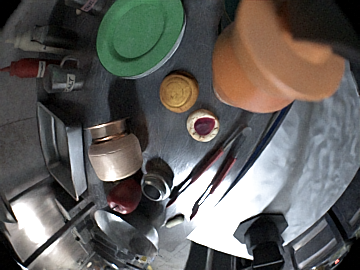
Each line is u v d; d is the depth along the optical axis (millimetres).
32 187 311
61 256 497
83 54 242
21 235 202
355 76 110
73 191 364
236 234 357
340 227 278
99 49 194
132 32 180
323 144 211
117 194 228
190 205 274
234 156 192
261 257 232
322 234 382
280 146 253
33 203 332
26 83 231
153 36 174
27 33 116
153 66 176
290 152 248
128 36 184
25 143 289
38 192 367
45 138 344
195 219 284
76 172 319
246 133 170
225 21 114
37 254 127
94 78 251
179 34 152
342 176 197
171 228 323
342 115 170
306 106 209
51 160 393
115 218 363
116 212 263
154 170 260
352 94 137
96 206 430
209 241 417
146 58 178
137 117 245
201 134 205
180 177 257
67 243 589
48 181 393
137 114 244
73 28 229
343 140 181
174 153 245
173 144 240
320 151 218
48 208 431
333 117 184
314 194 246
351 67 111
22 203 265
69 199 468
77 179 330
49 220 433
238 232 352
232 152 212
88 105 279
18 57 157
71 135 267
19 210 239
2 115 167
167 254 1983
